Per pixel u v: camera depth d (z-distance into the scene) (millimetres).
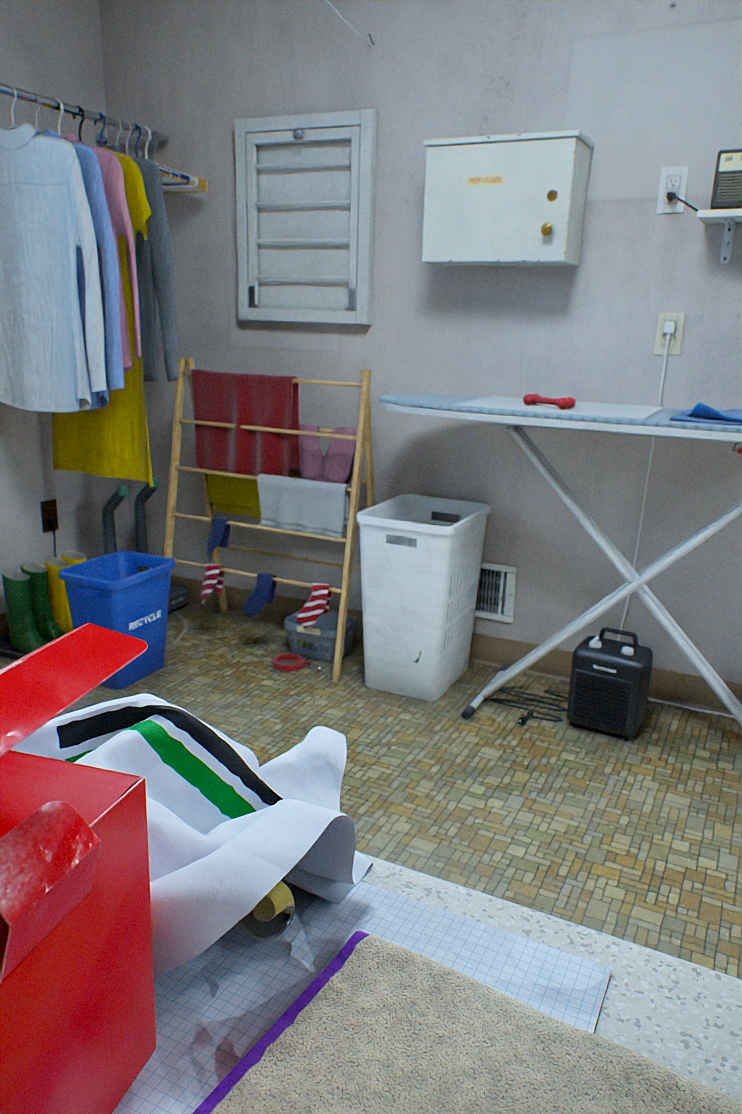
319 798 497
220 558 3251
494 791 2137
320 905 414
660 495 2540
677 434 2070
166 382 3235
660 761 2309
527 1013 345
